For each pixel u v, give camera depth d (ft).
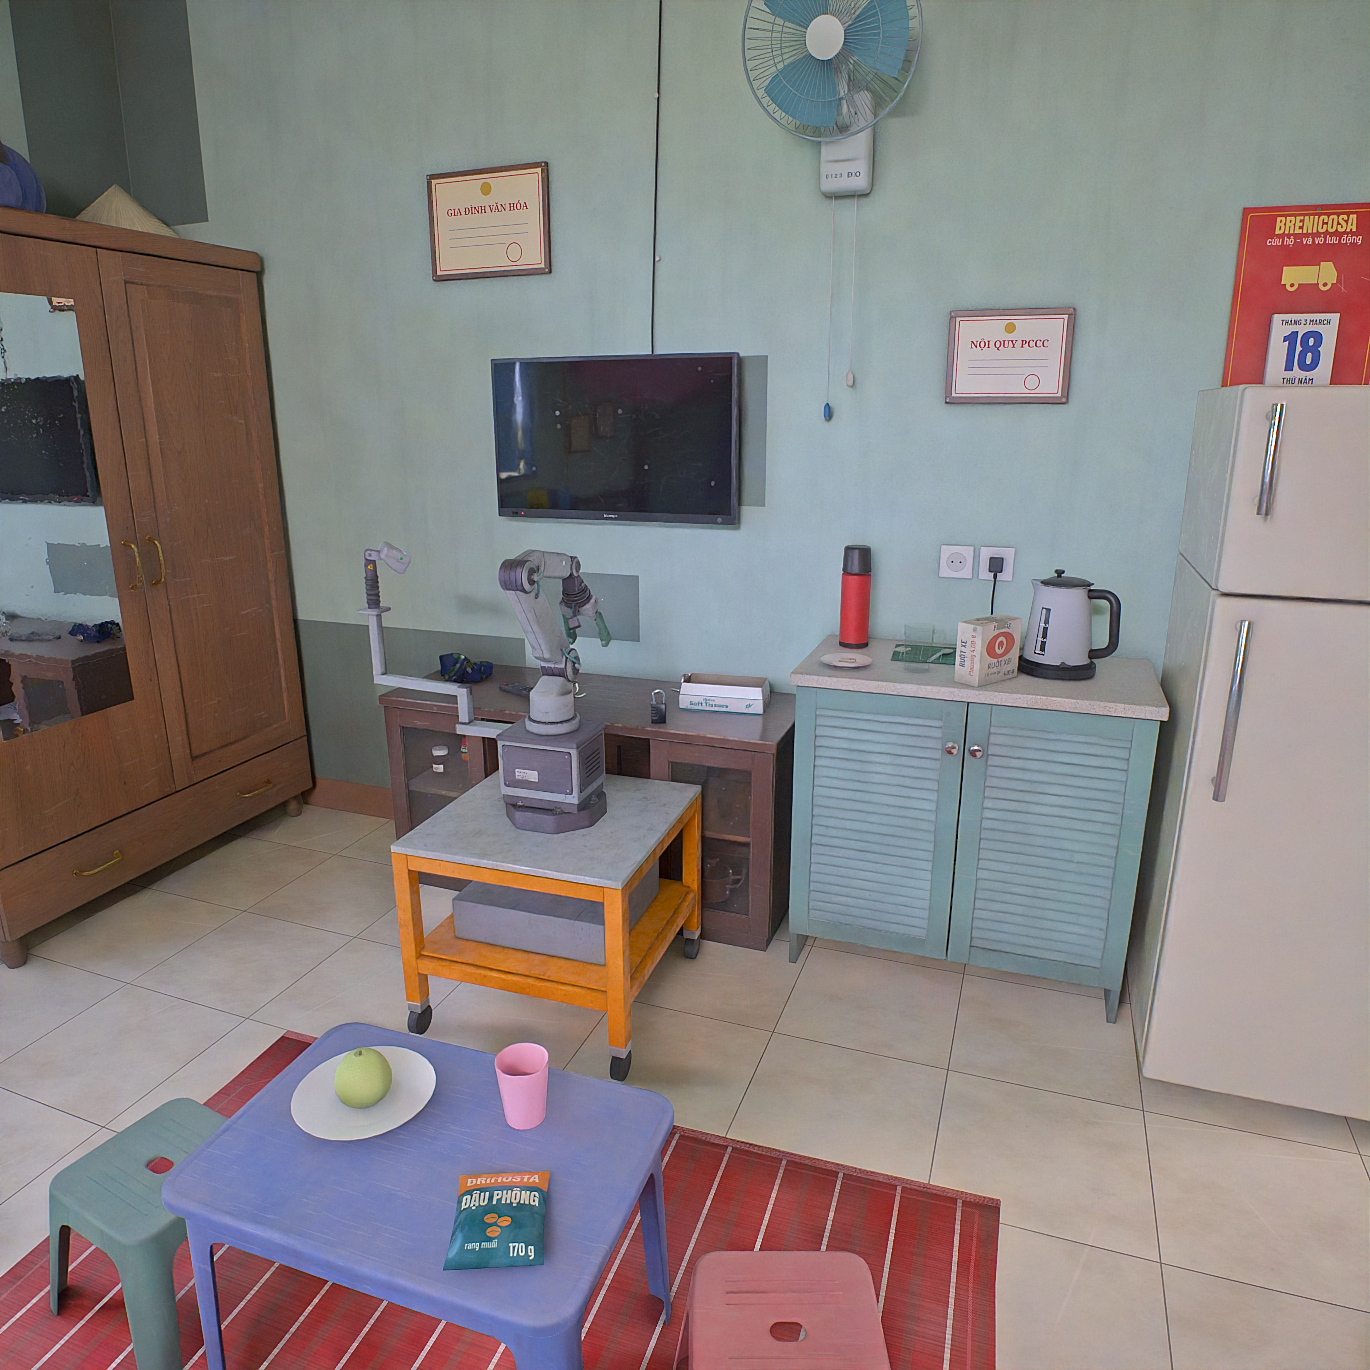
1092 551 7.744
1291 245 6.718
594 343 8.789
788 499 8.525
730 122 7.874
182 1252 5.298
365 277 9.452
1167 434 7.334
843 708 7.384
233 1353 4.709
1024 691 6.906
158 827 9.209
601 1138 4.420
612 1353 4.737
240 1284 5.104
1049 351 7.443
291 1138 4.407
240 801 10.185
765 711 8.418
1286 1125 6.231
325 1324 4.880
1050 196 7.198
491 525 9.665
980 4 7.026
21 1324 4.827
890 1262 5.255
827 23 6.516
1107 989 7.513
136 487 8.636
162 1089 6.638
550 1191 4.112
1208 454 6.336
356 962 8.232
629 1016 6.667
